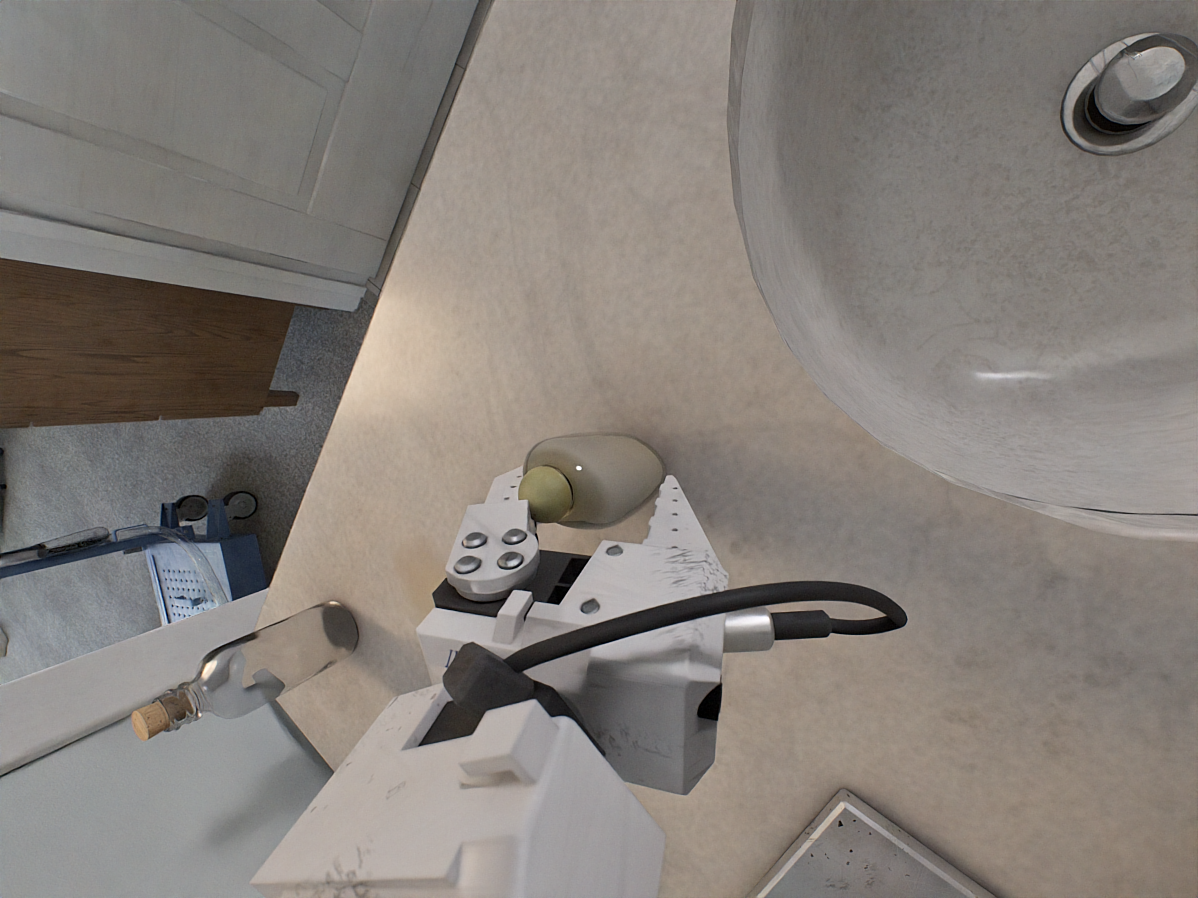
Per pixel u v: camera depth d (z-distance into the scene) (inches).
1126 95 9.50
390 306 9.99
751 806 8.38
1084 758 6.34
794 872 7.83
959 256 11.37
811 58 9.75
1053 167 10.65
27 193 30.35
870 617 7.14
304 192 43.20
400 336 10.00
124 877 11.11
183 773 13.09
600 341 8.22
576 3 7.53
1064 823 6.54
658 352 7.84
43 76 28.08
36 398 41.43
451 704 3.78
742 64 7.54
